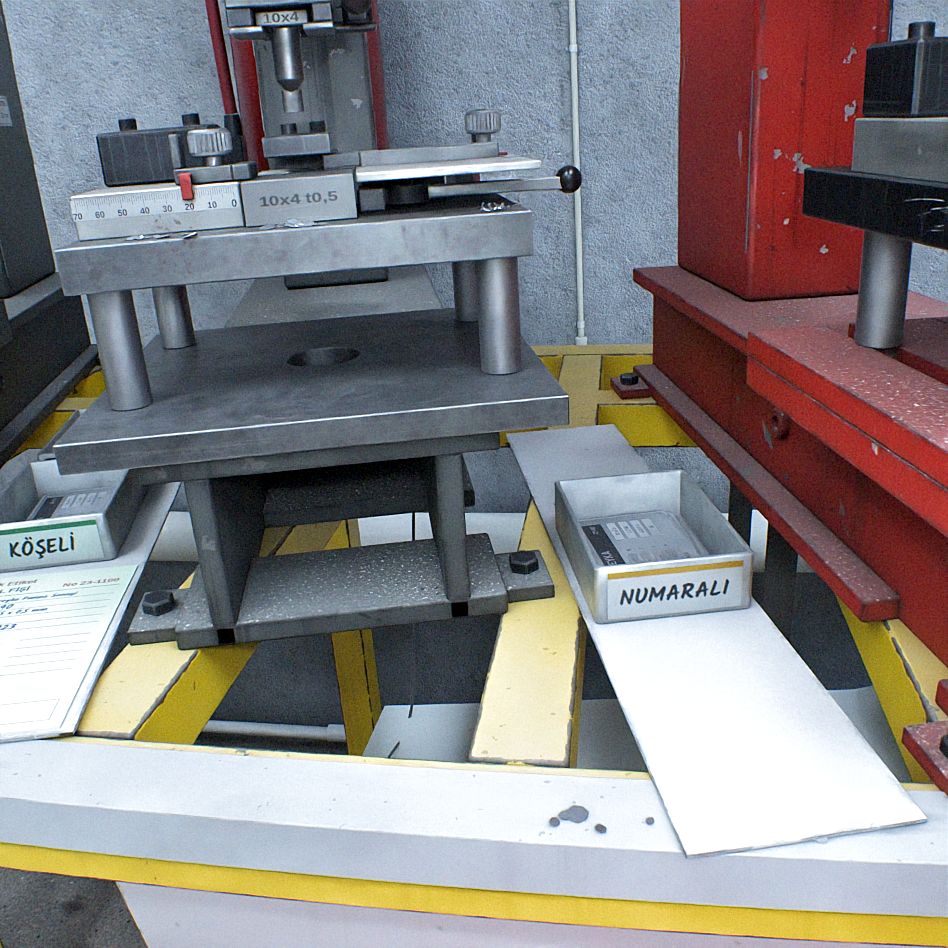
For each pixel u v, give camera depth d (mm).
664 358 749
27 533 491
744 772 314
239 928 411
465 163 414
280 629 420
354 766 334
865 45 546
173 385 440
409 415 379
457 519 411
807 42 542
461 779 324
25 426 732
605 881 295
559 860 294
